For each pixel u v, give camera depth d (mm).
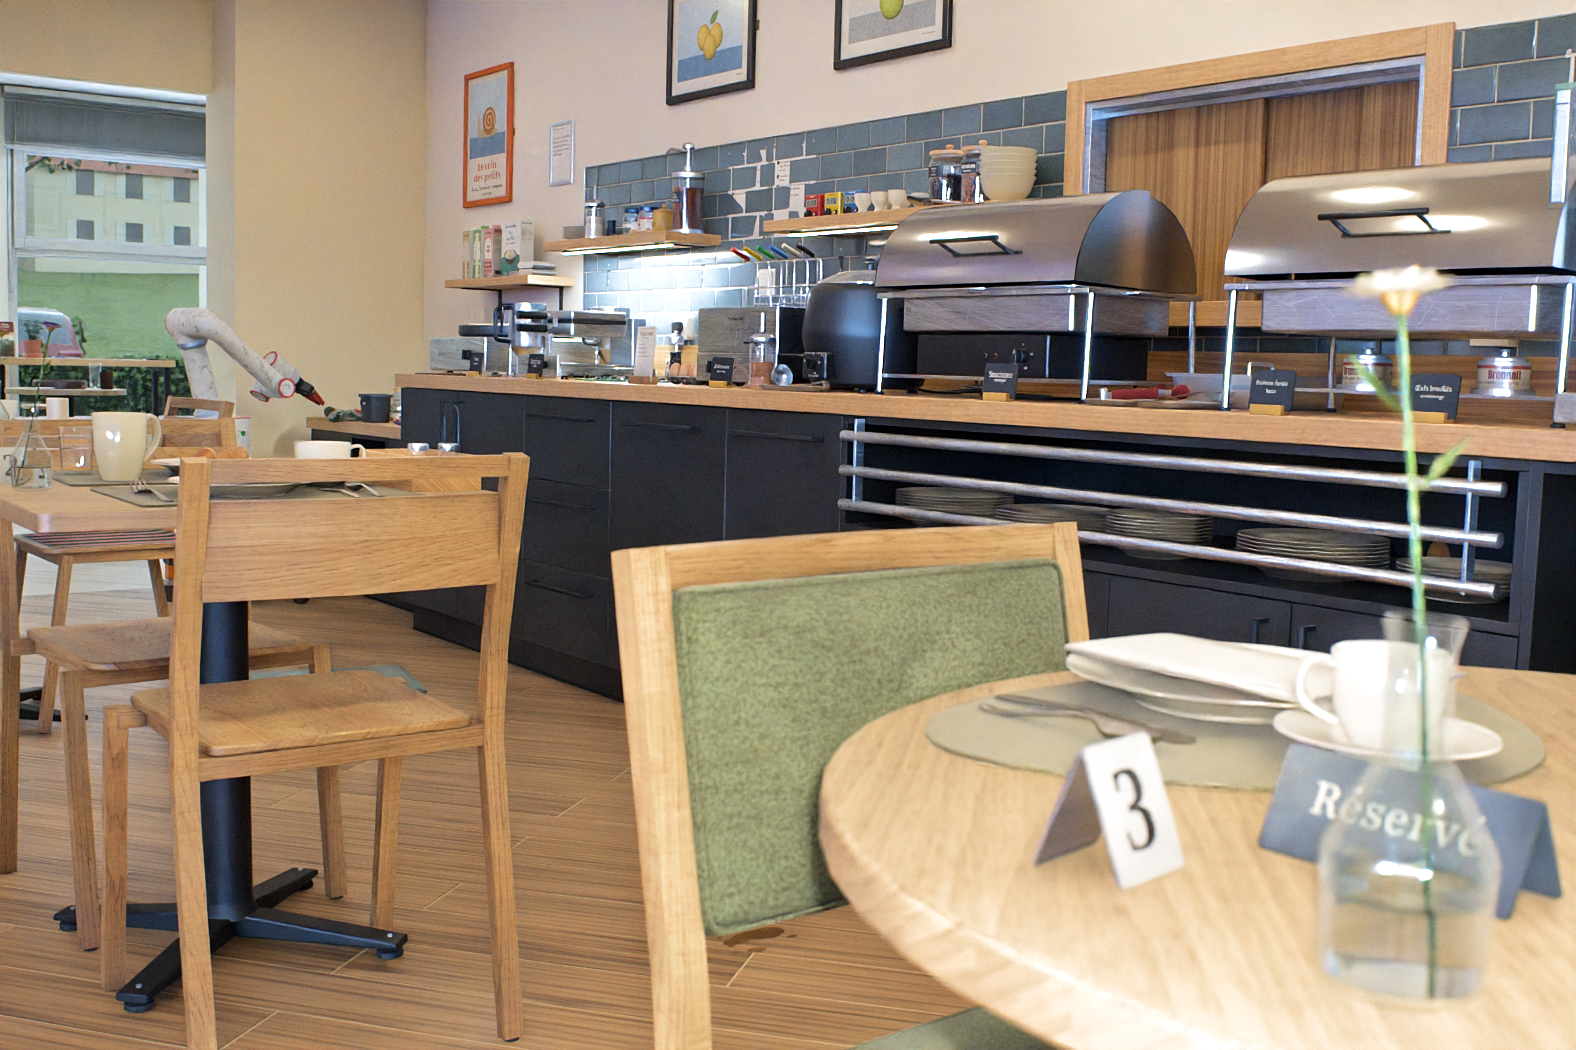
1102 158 3919
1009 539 1316
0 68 6068
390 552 2040
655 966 1074
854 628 1178
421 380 5249
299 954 2506
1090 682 1058
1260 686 925
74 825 2475
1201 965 561
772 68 4890
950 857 681
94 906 2489
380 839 2539
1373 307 2639
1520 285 2433
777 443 3749
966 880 650
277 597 1963
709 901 1079
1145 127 3824
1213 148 3668
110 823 2267
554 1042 2212
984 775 821
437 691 4527
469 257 6278
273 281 6523
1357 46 3279
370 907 2733
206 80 6560
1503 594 2492
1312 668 980
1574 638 2397
